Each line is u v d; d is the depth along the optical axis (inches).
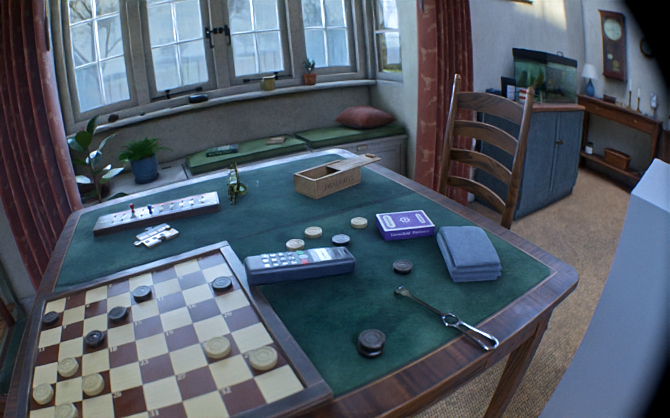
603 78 94.78
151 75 84.91
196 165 79.10
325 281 20.52
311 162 40.89
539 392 37.86
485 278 18.44
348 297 19.01
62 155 49.37
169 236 26.93
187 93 90.76
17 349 29.34
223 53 88.36
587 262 61.22
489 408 24.52
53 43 68.45
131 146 76.87
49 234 52.89
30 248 53.78
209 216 30.13
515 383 21.72
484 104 41.99
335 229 25.98
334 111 106.39
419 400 12.90
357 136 91.33
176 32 82.82
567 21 88.40
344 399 13.16
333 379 14.17
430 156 78.33
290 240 24.50
